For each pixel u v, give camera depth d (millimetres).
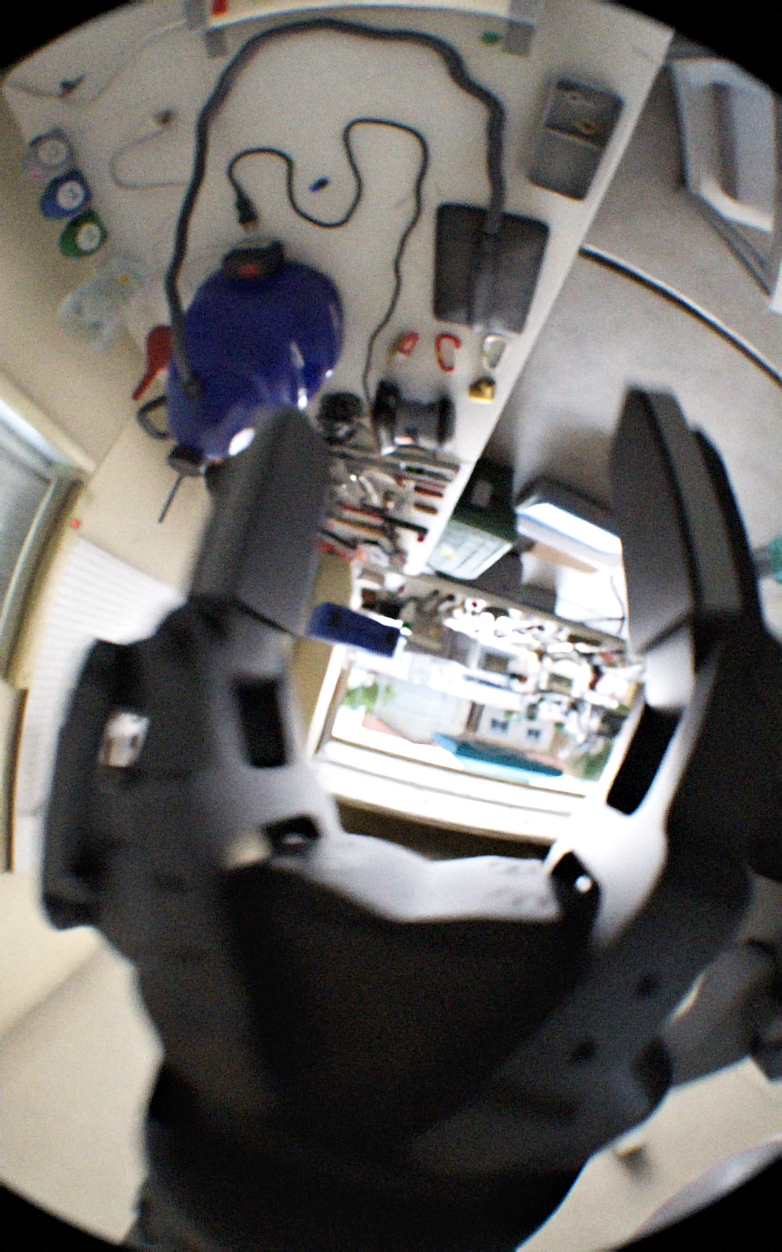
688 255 452
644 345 833
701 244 394
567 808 4790
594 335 896
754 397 736
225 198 263
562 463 1626
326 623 1773
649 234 461
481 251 272
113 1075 416
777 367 569
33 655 638
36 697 678
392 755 5511
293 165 217
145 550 1042
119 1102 319
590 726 4899
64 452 587
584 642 1743
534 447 1595
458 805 3949
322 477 71
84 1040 494
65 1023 516
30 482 573
